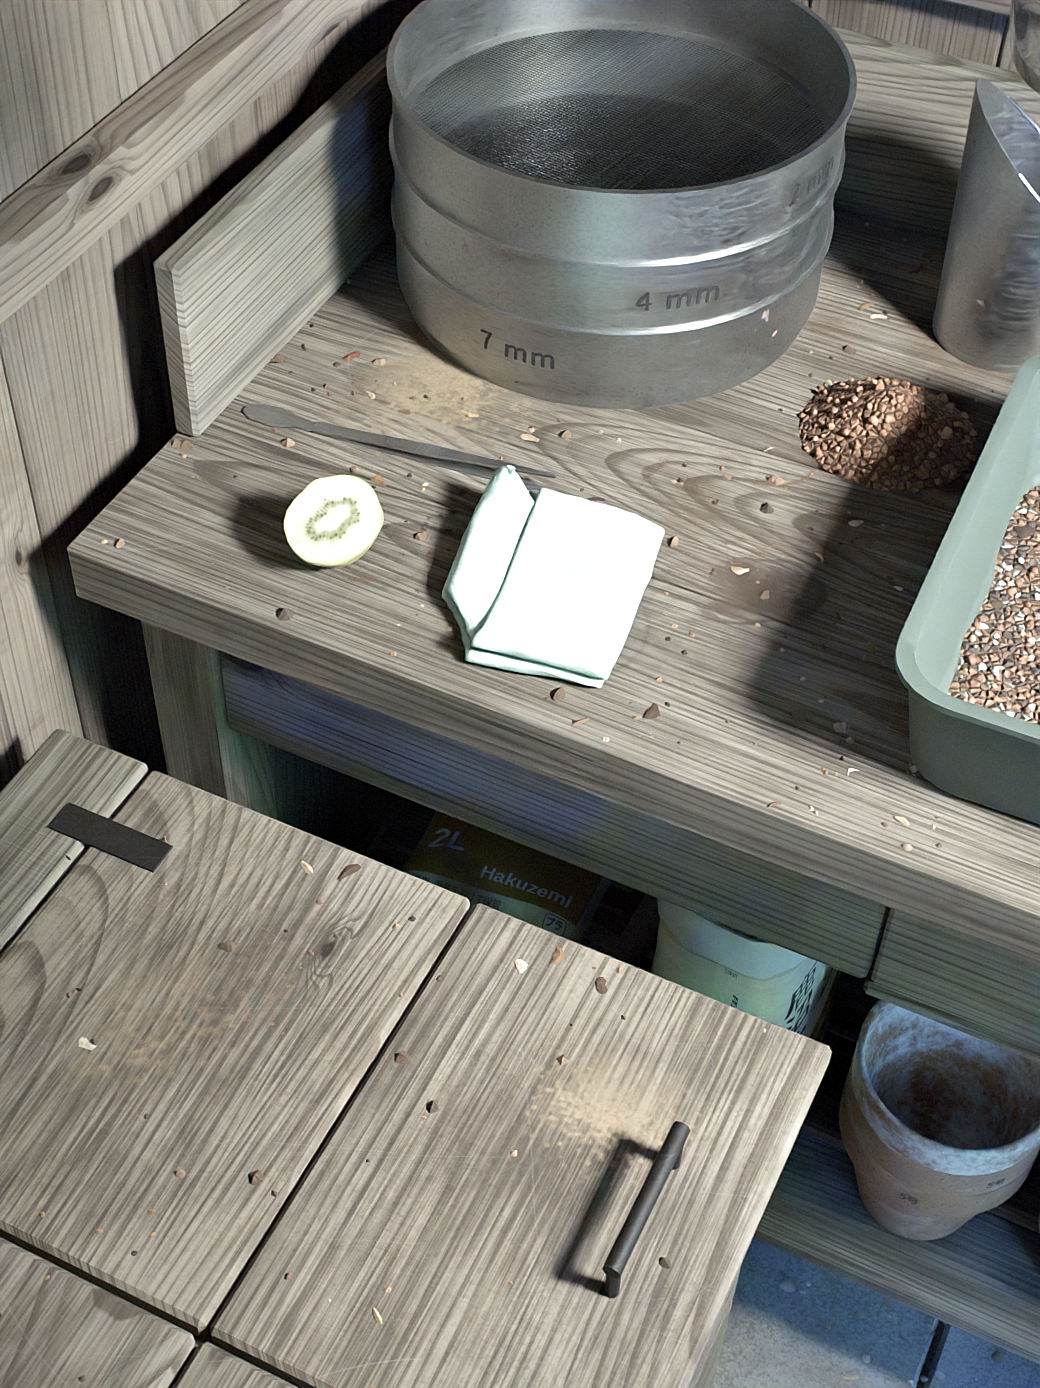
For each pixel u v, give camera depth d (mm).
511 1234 982
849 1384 1652
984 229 1214
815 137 1307
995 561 1148
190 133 1131
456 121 1269
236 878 1132
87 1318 947
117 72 1098
